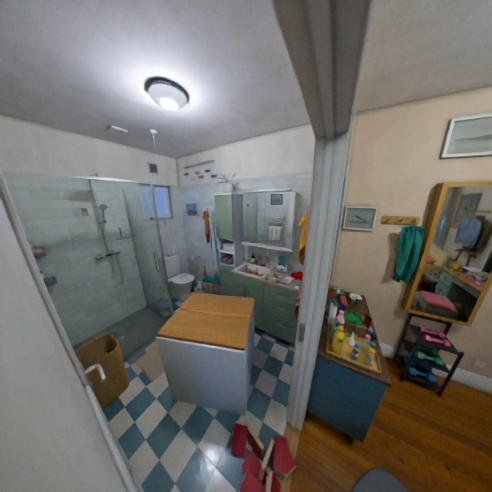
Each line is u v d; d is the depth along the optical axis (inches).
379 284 64.51
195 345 44.07
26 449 2.44
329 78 12.63
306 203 72.85
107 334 57.86
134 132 69.35
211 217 101.03
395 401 52.19
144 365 66.02
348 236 66.76
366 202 60.50
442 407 49.41
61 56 31.18
